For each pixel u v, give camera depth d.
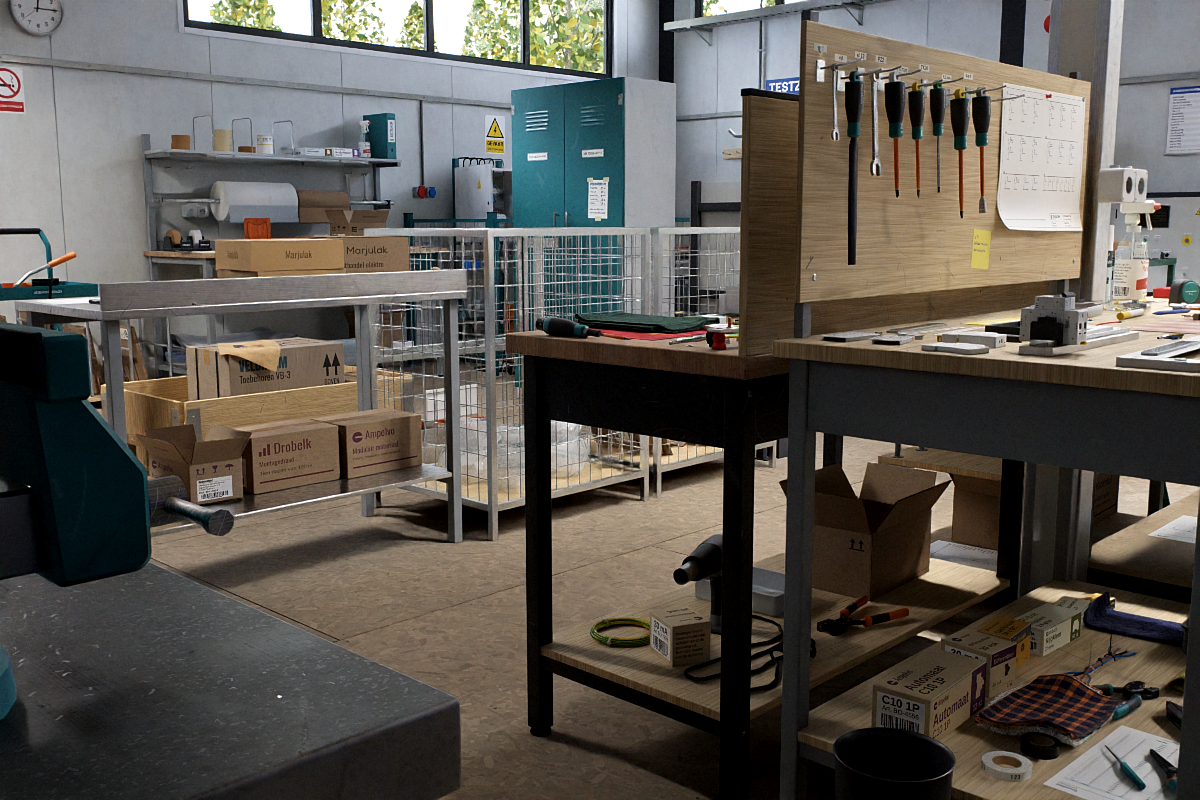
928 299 2.328
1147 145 7.709
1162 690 2.107
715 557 2.386
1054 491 2.802
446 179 8.925
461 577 3.513
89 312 2.980
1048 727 1.872
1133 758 1.840
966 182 2.221
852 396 1.800
